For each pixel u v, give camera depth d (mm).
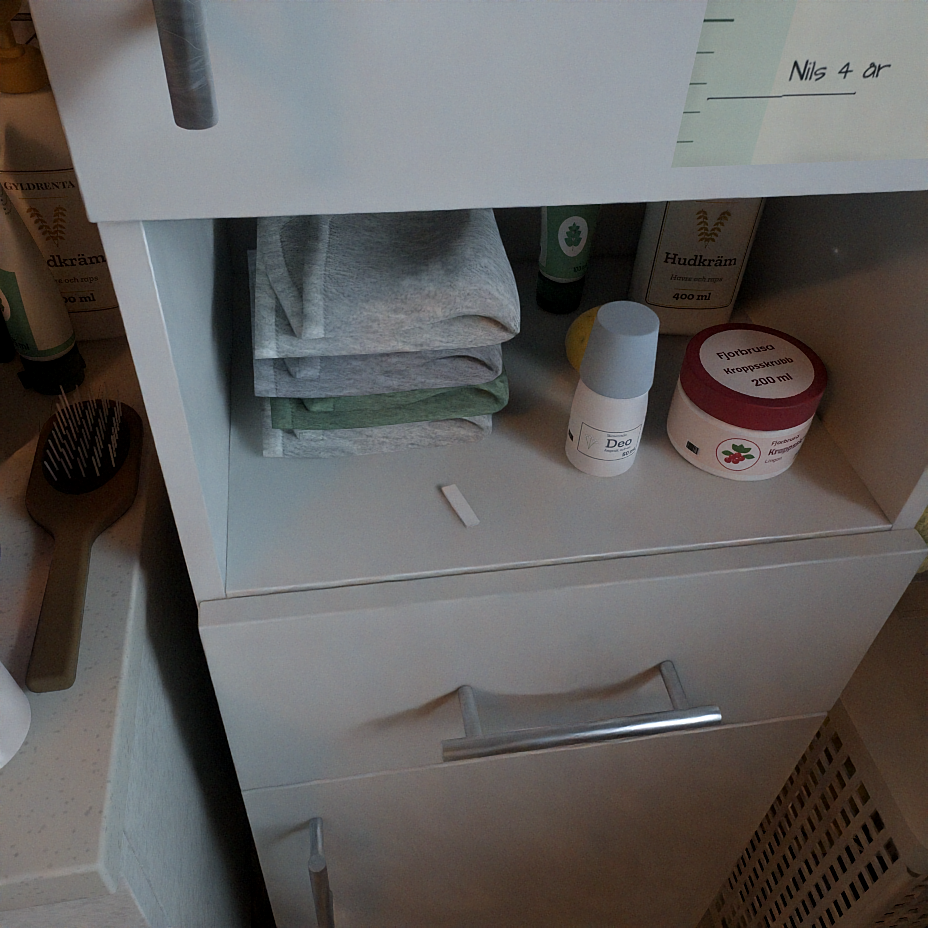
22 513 506
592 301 691
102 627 454
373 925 783
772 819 960
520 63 288
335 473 542
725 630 546
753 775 701
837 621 561
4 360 597
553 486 543
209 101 239
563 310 665
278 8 265
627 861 781
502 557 500
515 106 297
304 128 290
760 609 536
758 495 546
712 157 322
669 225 602
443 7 272
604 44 288
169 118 281
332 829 642
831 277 575
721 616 535
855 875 799
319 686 514
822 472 564
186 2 221
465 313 492
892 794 704
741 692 604
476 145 304
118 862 395
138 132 282
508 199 320
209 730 712
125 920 452
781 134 320
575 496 538
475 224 526
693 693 594
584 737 520
